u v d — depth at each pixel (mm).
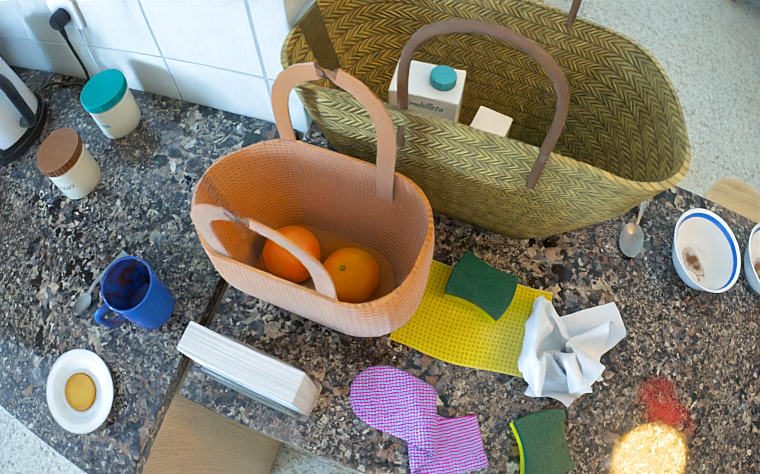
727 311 667
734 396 606
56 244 754
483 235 735
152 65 809
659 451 584
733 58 2214
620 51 577
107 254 744
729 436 579
